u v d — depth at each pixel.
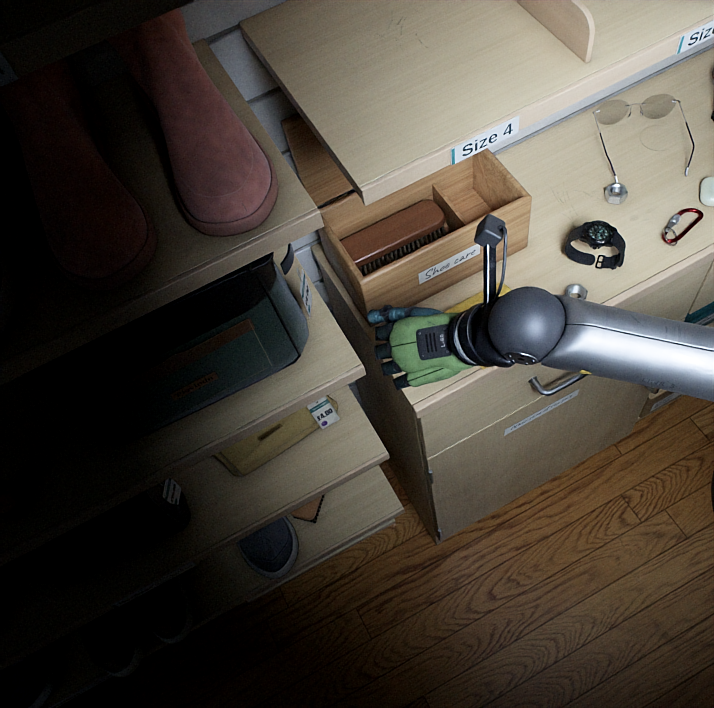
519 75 0.705
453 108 0.695
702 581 1.579
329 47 0.763
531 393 1.162
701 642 1.521
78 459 0.899
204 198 0.620
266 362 0.880
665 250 1.067
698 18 0.712
